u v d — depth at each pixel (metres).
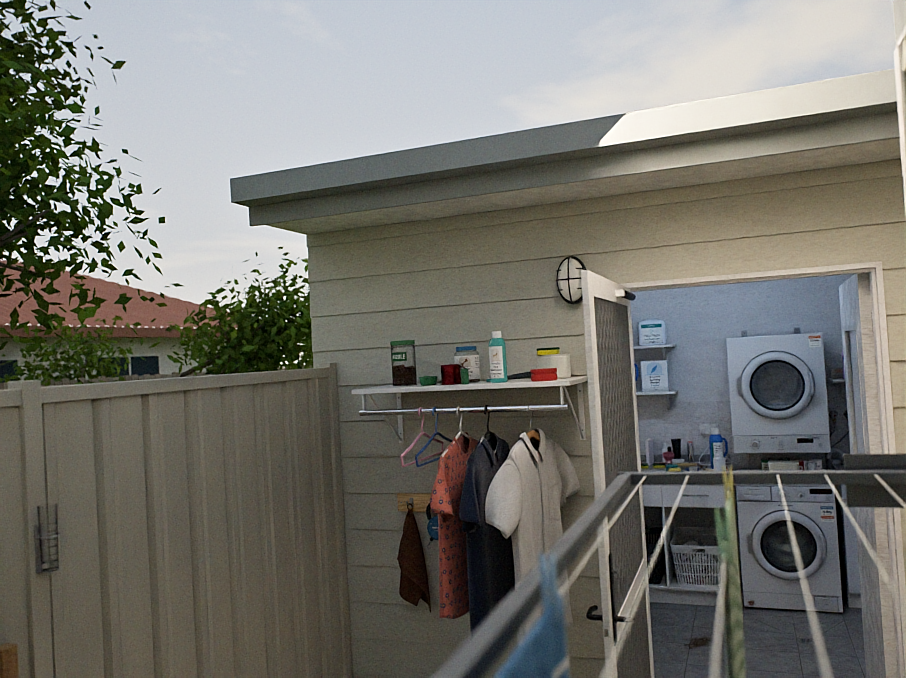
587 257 3.113
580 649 3.111
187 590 2.535
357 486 3.481
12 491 1.960
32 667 1.972
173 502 2.500
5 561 1.929
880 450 2.841
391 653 3.421
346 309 3.504
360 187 2.931
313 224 3.326
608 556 2.222
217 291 7.347
